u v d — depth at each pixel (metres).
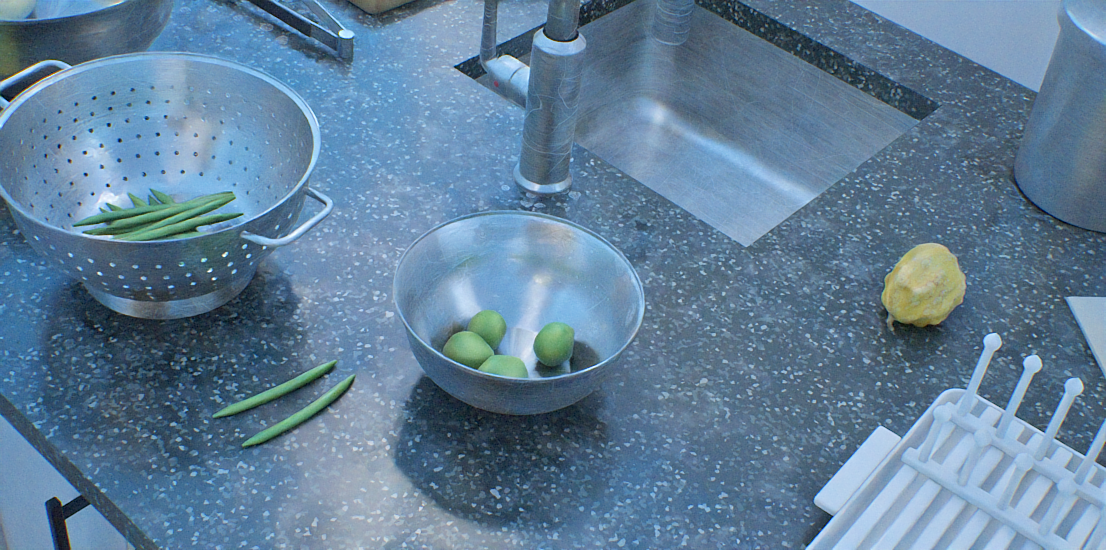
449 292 1.098
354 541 0.941
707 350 1.126
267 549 0.929
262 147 1.164
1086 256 1.280
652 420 1.059
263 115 1.155
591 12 1.555
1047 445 1.004
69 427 0.990
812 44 1.534
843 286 1.208
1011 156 1.395
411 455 1.006
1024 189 1.342
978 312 1.201
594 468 1.016
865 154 1.551
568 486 1.000
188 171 1.179
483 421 1.039
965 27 1.566
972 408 1.065
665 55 1.685
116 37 1.221
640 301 1.037
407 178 1.257
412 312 1.059
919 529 0.995
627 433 1.046
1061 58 1.261
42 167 1.109
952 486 0.989
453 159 1.287
